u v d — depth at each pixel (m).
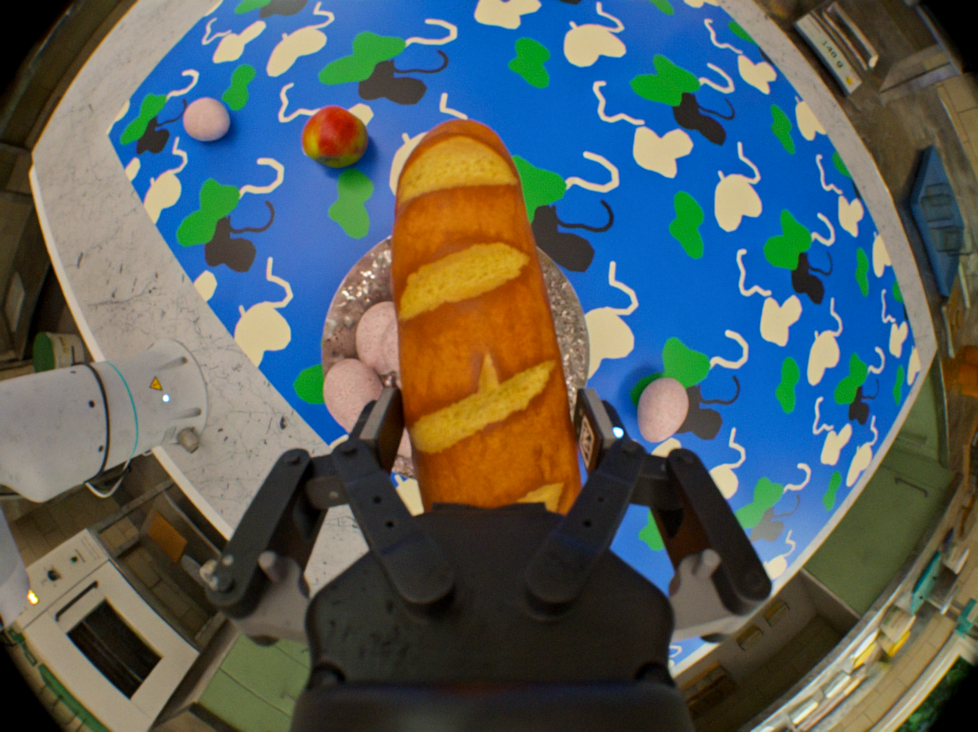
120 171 0.336
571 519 0.081
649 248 0.404
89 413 0.213
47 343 0.876
